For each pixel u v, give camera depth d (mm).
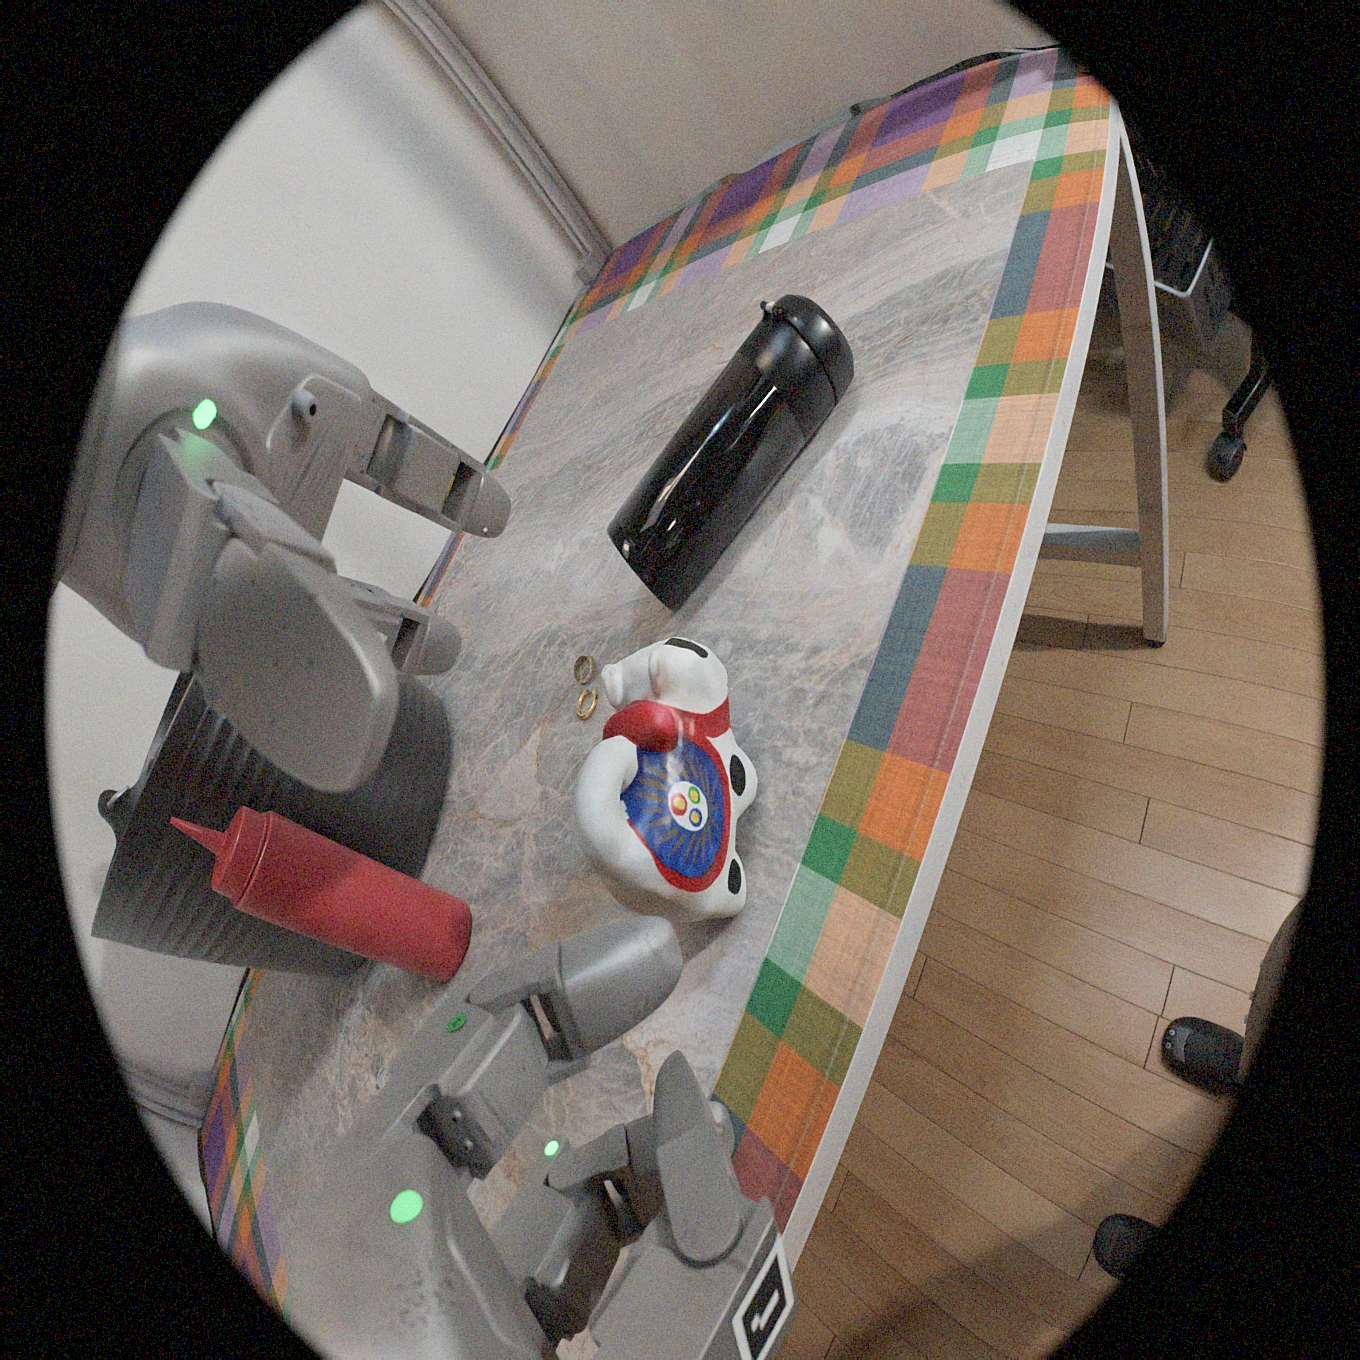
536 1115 311
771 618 344
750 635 350
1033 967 822
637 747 250
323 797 416
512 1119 130
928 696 262
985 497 282
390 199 701
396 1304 79
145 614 87
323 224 656
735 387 345
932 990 904
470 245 785
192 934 378
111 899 322
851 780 271
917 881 236
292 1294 80
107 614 116
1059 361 282
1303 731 672
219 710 86
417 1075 125
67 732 545
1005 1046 805
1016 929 858
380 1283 81
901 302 381
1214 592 832
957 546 282
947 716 252
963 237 366
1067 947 802
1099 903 796
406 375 769
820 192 525
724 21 551
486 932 405
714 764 266
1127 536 759
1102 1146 675
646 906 247
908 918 236
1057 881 846
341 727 77
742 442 346
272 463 138
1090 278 295
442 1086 122
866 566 313
